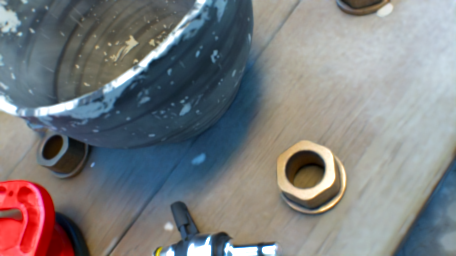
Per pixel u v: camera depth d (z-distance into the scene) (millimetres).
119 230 221
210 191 207
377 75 197
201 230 199
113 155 250
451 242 855
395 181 170
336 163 173
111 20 254
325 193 164
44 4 224
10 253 194
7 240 213
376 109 189
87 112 141
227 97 191
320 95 206
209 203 204
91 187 246
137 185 230
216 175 210
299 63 221
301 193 164
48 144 256
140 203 224
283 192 173
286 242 178
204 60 150
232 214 196
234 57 168
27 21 217
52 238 211
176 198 214
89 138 170
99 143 177
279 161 176
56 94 219
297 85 215
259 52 241
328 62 213
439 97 179
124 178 237
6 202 206
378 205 168
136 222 219
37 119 148
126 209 226
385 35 206
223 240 170
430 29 196
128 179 236
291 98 213
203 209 204
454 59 184
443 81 181
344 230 170
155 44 269
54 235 214
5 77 189
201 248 170
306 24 232
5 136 311
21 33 213
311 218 178
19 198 206
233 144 215
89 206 239
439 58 187
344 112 195
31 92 199
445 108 175
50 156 257
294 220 181
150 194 225
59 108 138
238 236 189
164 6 255
